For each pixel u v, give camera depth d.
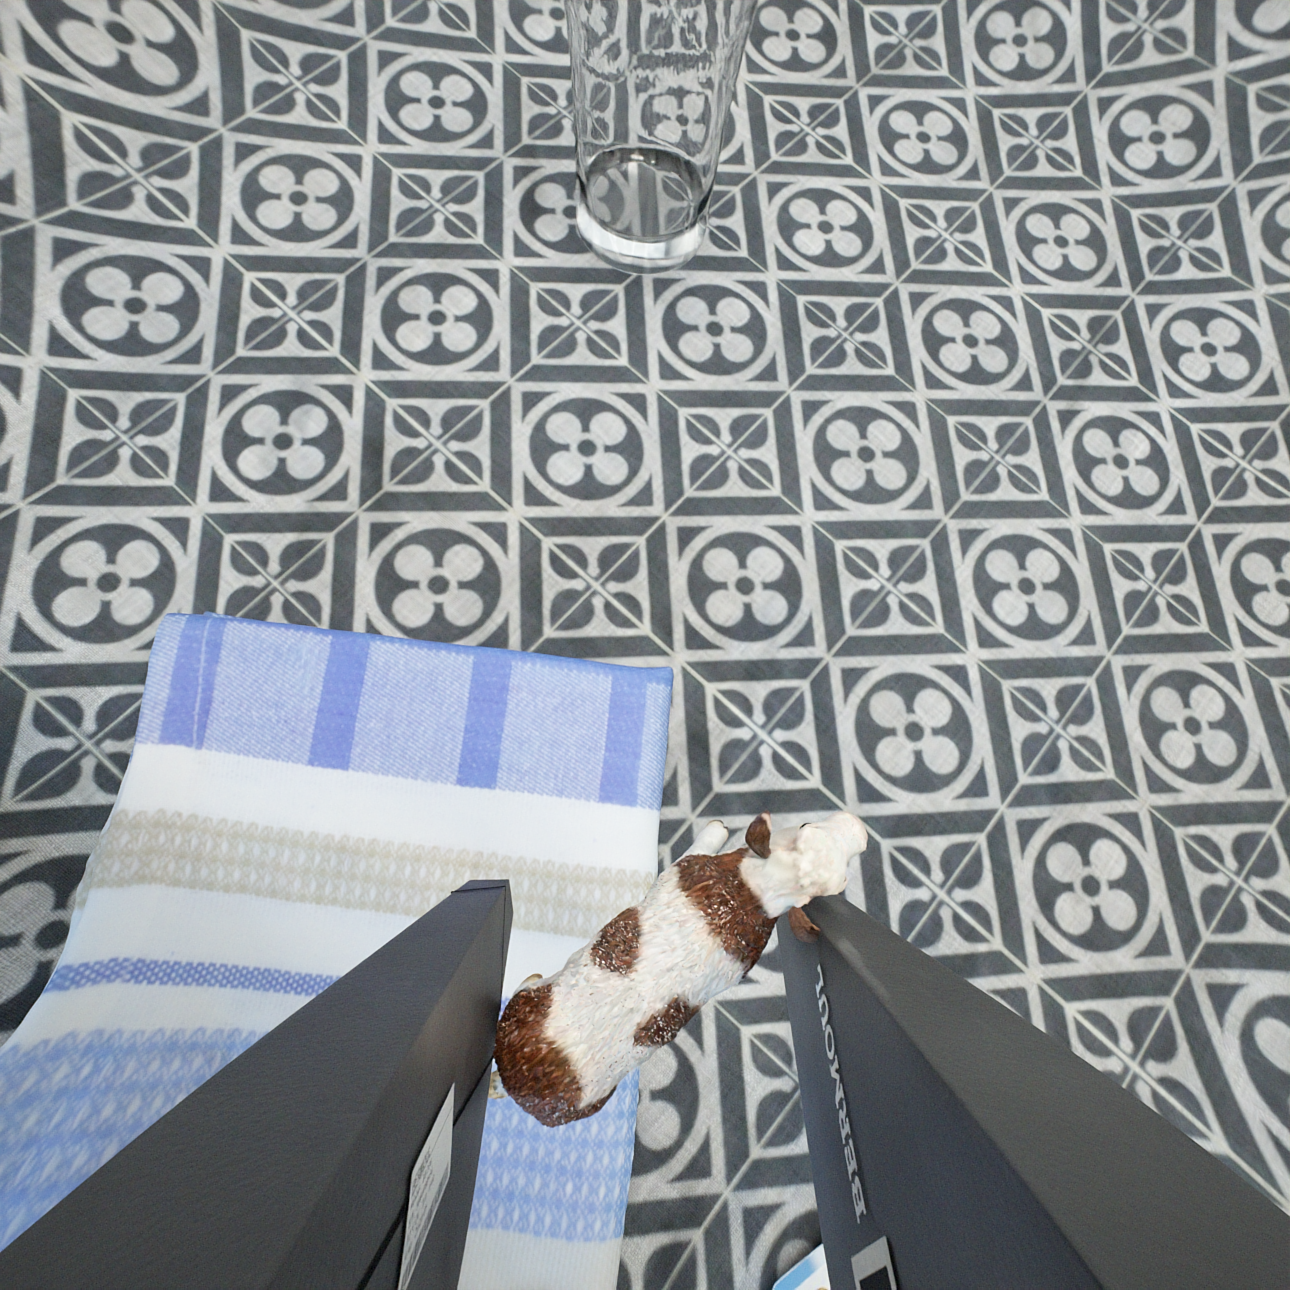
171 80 0.317
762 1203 0.228
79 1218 0.050
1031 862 0.265
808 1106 0.106
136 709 0.249
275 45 0.328
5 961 0.228
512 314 0.305
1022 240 0.343
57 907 0.232
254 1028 0.216
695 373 0.306
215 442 0.278
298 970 0.223
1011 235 0.343
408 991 0.079
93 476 0.270
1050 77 0.371
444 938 0.095
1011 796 0.271
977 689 0.281
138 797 0.220
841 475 0.300
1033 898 0.262
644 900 0.116
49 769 0.242
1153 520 0.309
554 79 0.341
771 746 0.267
